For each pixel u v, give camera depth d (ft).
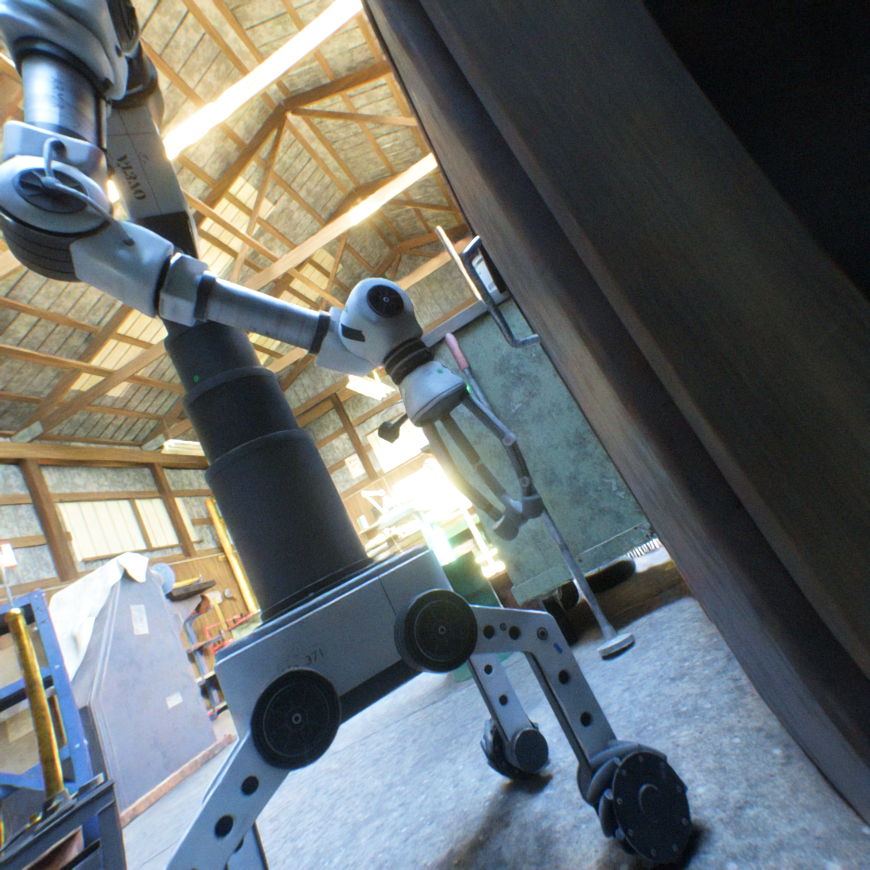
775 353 0.912
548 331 1.921
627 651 4.197
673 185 0.981
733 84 1.144
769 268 0.927
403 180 22.300
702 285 0.951
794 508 0.883
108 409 29.300
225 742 12.121
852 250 1.058
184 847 1.774
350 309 2.157
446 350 5.474
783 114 1.114
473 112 1.288
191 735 11.731
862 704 0.991
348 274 36.786
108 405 29.278
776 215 0.933
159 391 31.324
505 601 6.501
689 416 1.009
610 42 1.037
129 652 11.435
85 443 29.805
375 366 2.246
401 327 2.155
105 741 10.255
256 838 2.572
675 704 2.991
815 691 1.023
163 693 11.639
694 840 2.031
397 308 2.179
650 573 6.415
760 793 2.091
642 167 0.998
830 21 1.115
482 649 2.194
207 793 2.561
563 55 1.058
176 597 13.322
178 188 2.954
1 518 24.008
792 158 1.101
